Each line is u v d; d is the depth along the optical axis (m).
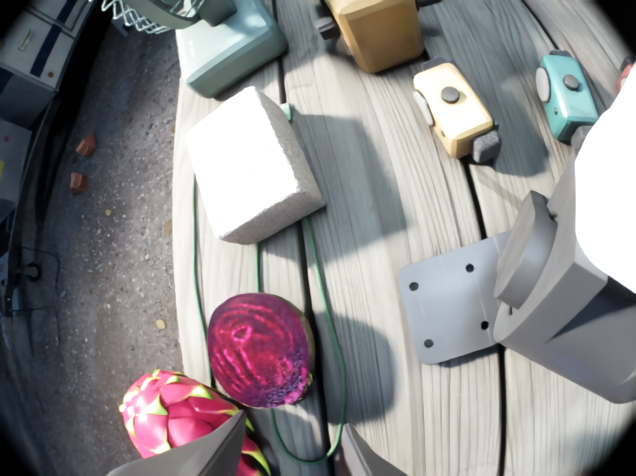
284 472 0.233
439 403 0.203
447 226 0.223
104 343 1.480
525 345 0.085
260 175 0.222
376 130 0.255
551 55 0.170
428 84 0.203
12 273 1.590
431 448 0.197
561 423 0.161
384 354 0.224
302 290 0.257
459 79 0.195
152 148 1.556
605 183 0.053
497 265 0.193
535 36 0.211
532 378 0.180
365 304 0.236
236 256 0.282
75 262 1.708
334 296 0.245
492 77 0.224
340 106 0.270
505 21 0.223
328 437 0.237
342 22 0.198
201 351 0.281
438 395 0.204
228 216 0.229
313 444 0.229
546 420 0.167
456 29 0.241
